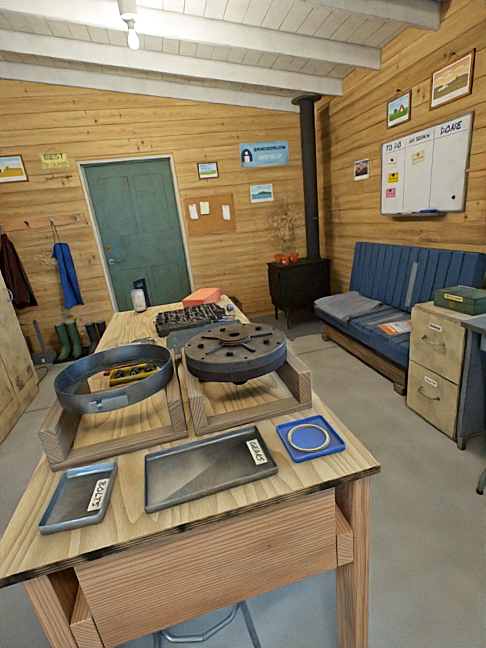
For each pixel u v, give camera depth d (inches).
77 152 135.26
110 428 31.26
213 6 87.23
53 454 25.85
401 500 60.59
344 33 97.69
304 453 25.05
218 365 28.61
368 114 117.21
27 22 96.84
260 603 47.31
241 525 23.29
